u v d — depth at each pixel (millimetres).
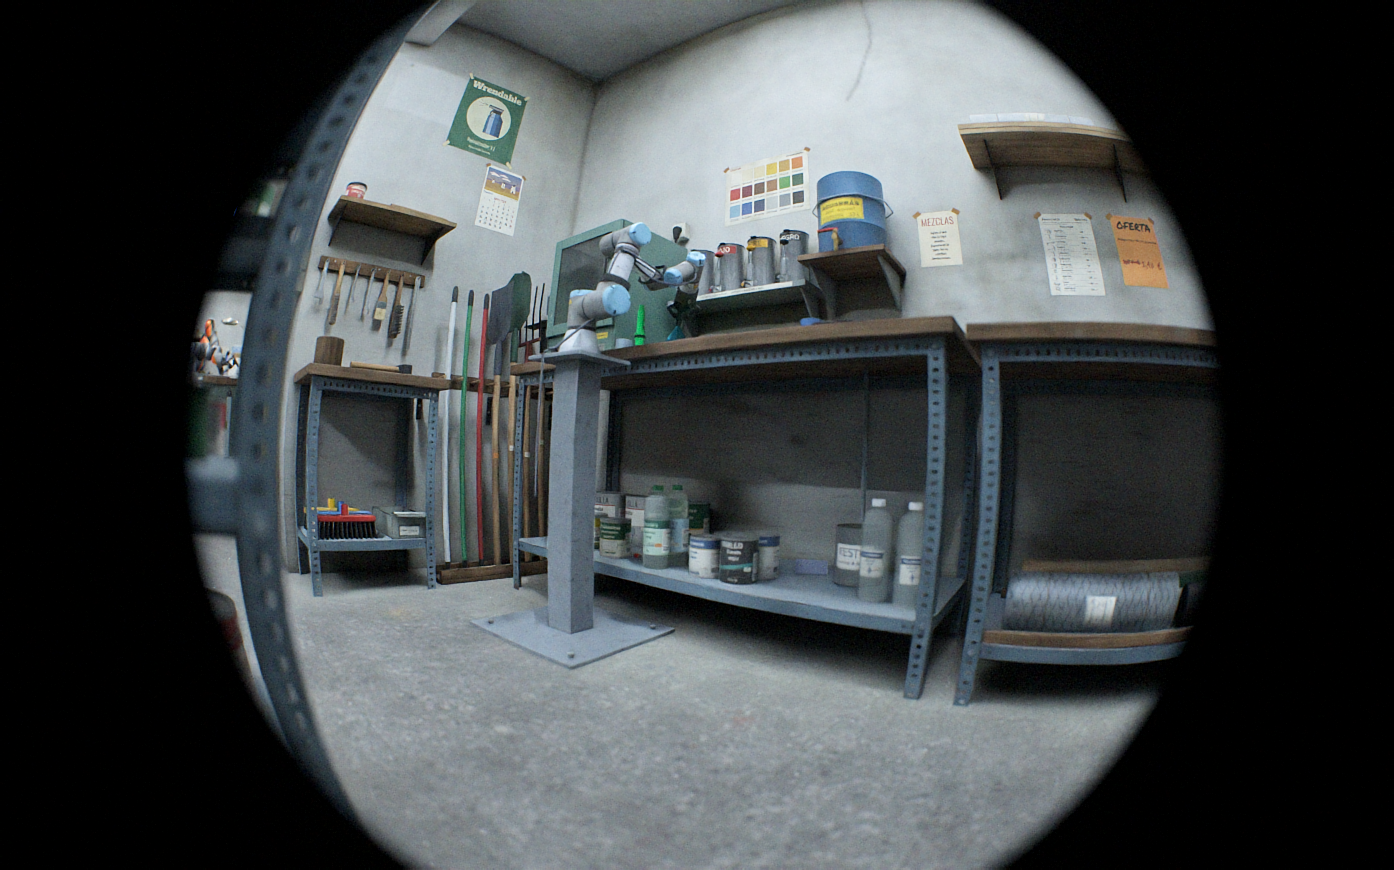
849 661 1383
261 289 239
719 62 2252
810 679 1261
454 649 1269
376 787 550
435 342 2185
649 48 2473
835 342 1280
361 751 642
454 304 2068
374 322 1924
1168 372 988
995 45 1388
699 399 2206
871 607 1243
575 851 542
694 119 2321
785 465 1959
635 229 1530
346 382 1547
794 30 1987
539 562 2308
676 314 1929
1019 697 1000
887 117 1733
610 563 1704
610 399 2444
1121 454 1243
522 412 2014
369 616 1374
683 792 741
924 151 1651
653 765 827
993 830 511
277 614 250
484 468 2421
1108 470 1270
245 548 234
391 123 1797
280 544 261
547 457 2729
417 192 2009
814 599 1333
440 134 2043
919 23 1594
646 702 1103
